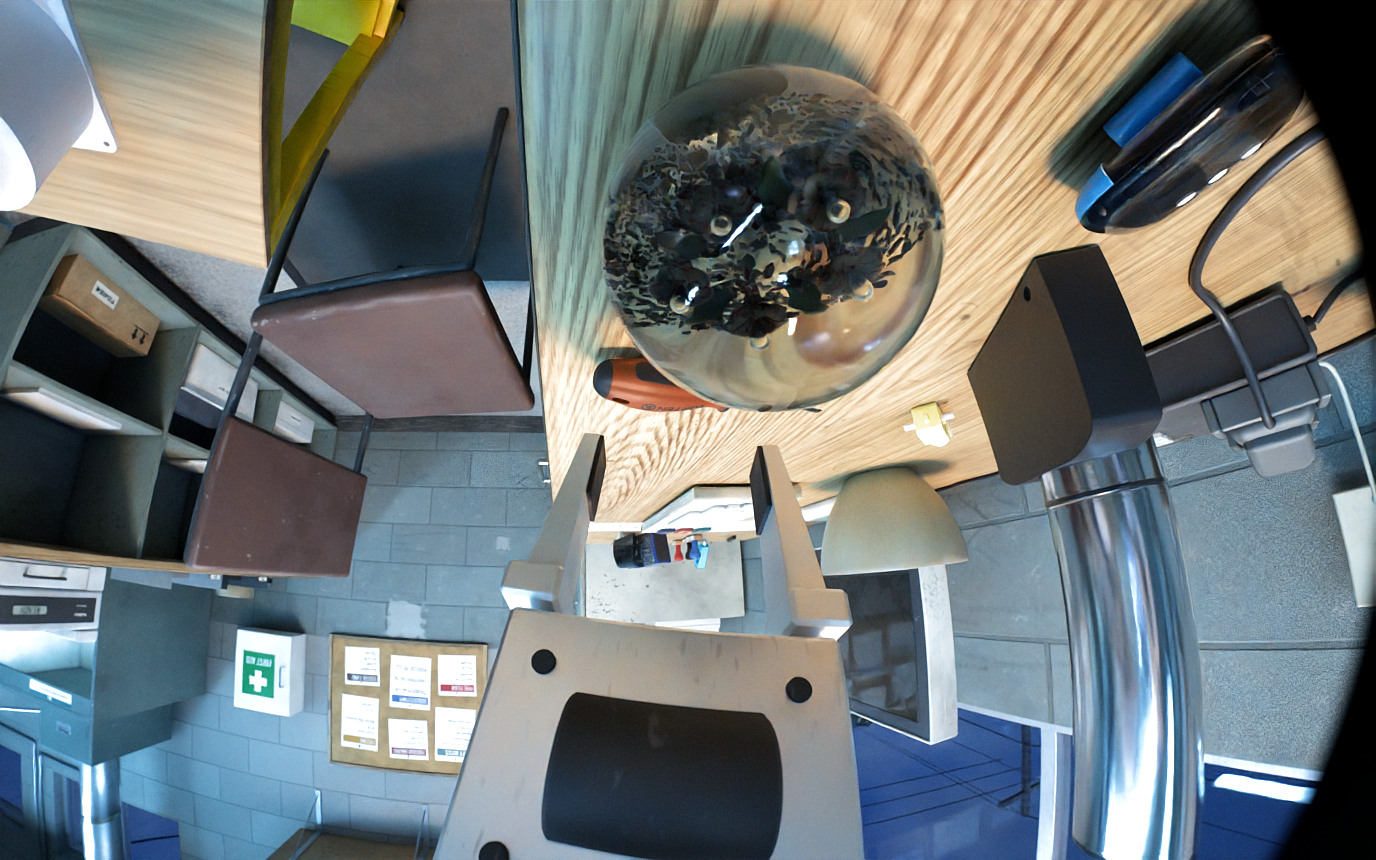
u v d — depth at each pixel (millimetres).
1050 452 125
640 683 88
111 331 838
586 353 198
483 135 721
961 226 105
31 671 1110
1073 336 100
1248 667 165
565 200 111
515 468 2143
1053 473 126
